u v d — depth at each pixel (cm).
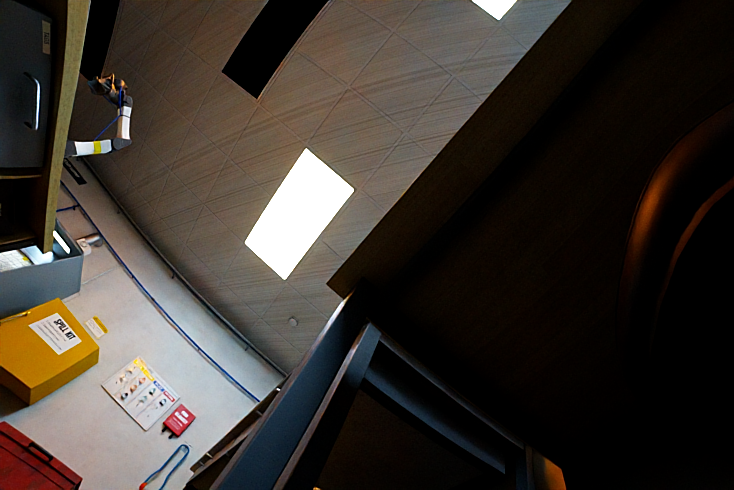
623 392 53.3
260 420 30.0
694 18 33.3
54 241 235.0
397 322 56.5
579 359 53.9
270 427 27.6
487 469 70.6
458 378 57.0
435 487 79.8
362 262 58.7
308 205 294.5
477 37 214.8
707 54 34.0
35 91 71.2
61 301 209.4
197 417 258.5
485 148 47.5
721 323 15.4
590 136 42.0
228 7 249.4
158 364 268.7
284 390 32.6
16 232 99.8
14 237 98.3
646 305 17.7
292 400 31.6
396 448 76.7
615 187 43.2
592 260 48.0
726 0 32.4
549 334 54.1
